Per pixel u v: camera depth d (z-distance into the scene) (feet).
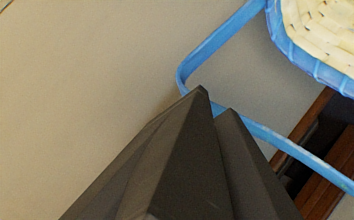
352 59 1.992
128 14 2.578
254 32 3.696
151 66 2.936
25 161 2.512
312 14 2.070
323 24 2.069
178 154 0.217
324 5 2.082
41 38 2.224
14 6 2.042
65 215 0.255
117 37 2.597
